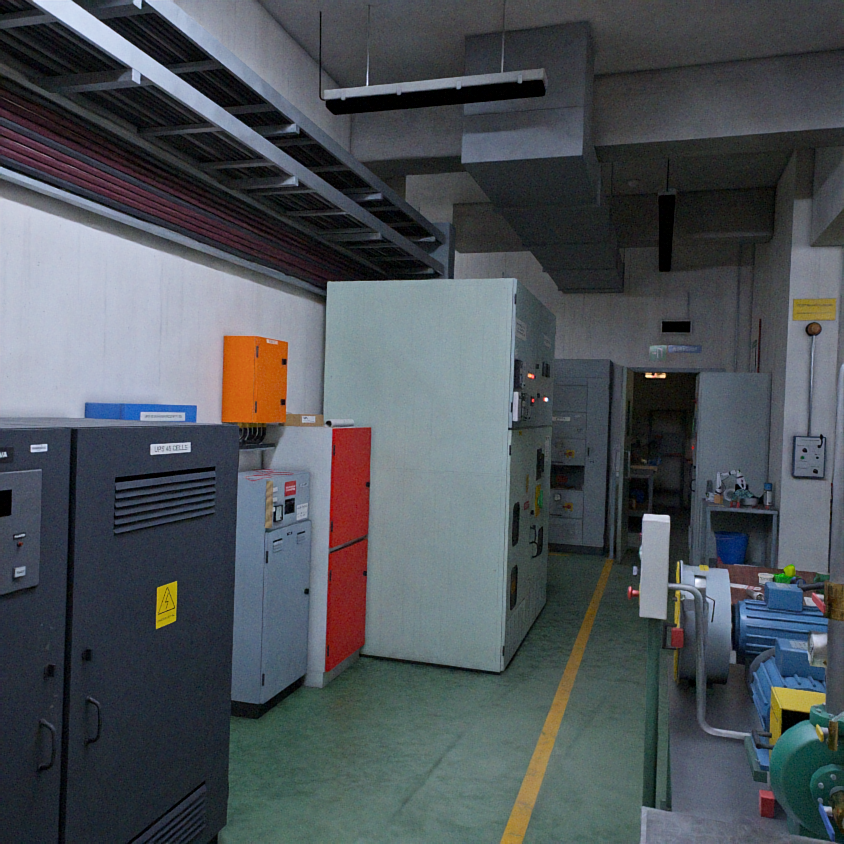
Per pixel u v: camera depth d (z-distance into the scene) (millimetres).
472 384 4666
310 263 4793
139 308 3362
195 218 3614
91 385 3098
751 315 8750
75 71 2739
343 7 4255
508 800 3160
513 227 6063
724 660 2643
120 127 3212
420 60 4859
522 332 4830
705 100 4800
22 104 2639
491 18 4321
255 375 3953
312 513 4342
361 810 3045
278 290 4556
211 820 2683
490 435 4636
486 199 7959
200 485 2527
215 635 2658
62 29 2430
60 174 2808
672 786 2061
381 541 4848
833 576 1725
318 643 4337
